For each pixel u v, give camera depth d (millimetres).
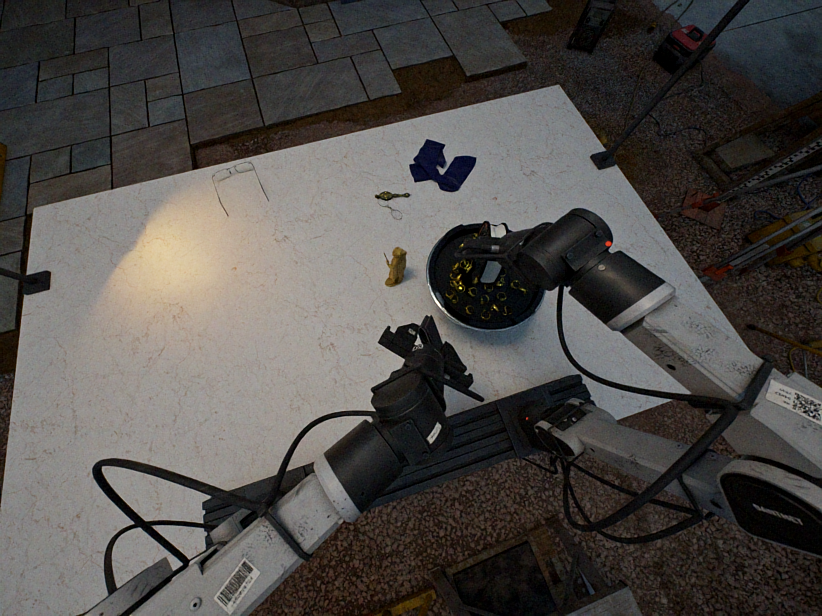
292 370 664
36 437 620
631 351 674
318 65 2291
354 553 1315
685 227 1852
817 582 1273
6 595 534
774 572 1281
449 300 579
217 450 610
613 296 233
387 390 255
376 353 675
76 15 2515
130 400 644
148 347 682
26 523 570
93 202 818
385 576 1284
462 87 2282
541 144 880
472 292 590
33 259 760
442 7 2529
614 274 233
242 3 2559
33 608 527
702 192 1943
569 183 832
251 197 821
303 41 2386
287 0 2507
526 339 685
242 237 778
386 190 827
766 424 179
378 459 209
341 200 816
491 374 659
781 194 1943
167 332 694
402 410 225
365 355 674
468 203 811
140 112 2131
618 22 2535
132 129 2078
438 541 1325
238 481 592
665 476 202
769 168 1534
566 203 809
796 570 1280
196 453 609
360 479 201
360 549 1319
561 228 263
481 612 961
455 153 870
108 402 643
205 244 772
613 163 839
